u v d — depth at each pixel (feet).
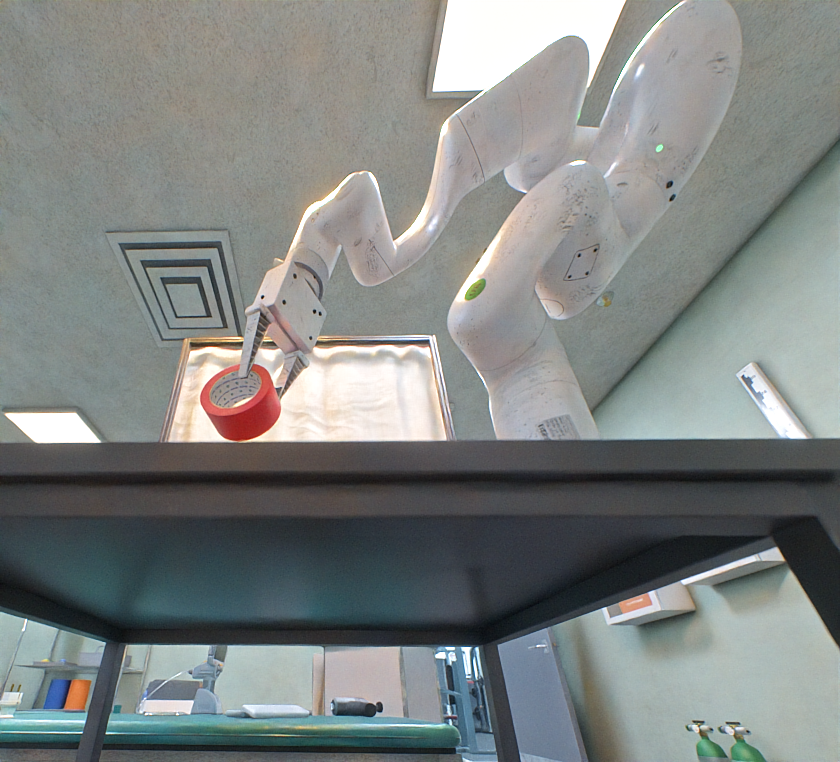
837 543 0.748
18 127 4.634
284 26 3.926
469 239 5.696
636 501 0.797
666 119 1.227
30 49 4.080
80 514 0.811
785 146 4.724
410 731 2.459
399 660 5.002
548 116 1.432
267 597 1.747
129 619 2.232
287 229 5.599
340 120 4.552
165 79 4.267
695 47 1.151
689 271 6.081
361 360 3.923
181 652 11.378
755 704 5.562
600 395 8.505
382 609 1.941
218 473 0.817
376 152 4.812
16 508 0.821
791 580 5.133
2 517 0.815
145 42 4.029
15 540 1.162
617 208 1.314
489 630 2.317
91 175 5.049
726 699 5.964
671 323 6.903
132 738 2.473
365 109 4.466
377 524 0.825
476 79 4.147
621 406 8.075
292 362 1.856
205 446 0.847
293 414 3.613
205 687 4.001
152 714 3.423
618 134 1.398
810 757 4.932
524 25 3.816
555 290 1.424
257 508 0.808
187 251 5.827
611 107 1.373
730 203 5.260
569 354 7.528
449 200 1.641
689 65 1.166
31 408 9.000
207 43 4.031
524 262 1.246
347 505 0.807
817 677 4.862
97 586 1.610
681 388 6.716
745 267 5.694
